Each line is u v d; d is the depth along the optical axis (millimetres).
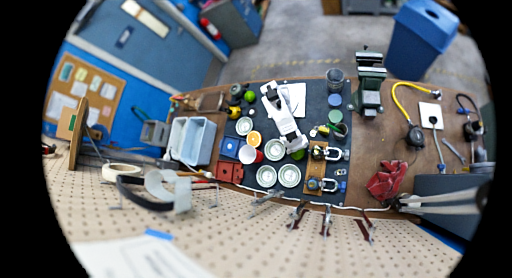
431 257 102
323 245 220
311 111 624
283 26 2032
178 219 224
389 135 474
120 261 71
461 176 159
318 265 156
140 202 163
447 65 904
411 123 410
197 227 218
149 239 133
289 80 702
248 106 762
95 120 730
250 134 669
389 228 267
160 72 1360
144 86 1160
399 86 484
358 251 185
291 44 1873
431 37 521
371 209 438
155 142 768
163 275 86
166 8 1125
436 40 496
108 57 725
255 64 2035
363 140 515
